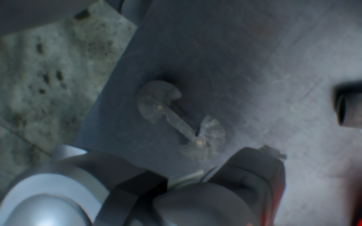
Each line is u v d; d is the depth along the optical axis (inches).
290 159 15.62
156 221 5.38
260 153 9.45
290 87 14.46
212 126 15.44
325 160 15.39
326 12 13.24
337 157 15.25
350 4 13.02
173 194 5.93
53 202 5.22
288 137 15.26
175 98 14.71
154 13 14.20
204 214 5.41
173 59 14.77
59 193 5.40
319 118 14.75
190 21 14.10
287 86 14.46
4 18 7.34
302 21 13.48
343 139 14.92
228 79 14.73
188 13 14.00
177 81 15.09
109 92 15.75
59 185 5.40
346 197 15.88
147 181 6.07
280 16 13.53
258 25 13.77
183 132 15.18
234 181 7.80
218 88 14.93
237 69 14.52
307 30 13.57
